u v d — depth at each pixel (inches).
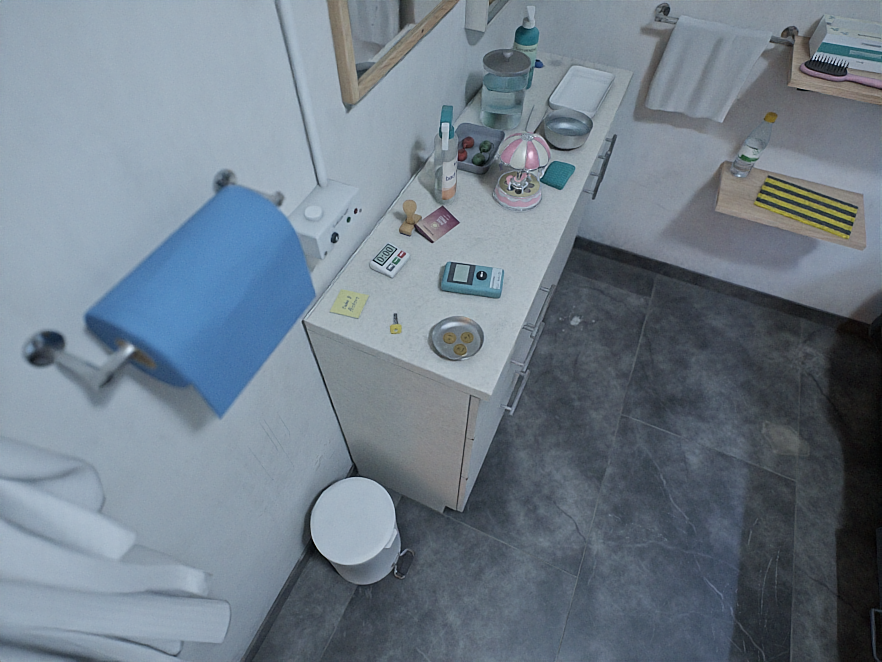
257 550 47.22
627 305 84.53
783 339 80.58
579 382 75.74
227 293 21.75
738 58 57.87
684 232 80.82
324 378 46.57
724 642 56.20
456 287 40.26
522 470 67.69
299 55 27.96
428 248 43.98
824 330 81.67
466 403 38.09
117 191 21.48
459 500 57.27
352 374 43.12
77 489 23.53
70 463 21.16
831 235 60.95
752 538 62.72
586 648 55.80
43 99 17.67
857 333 80.80
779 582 59.80
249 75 26.10
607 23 63.30
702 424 71.79
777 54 58.33
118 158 21.01
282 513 49.67
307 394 45.62
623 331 81.35
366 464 62.12
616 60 66.07
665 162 73.53
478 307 40.13
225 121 25.68
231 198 23.32
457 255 43.50
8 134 17.06
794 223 62.17
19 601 19.13
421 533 62.87
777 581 59.87
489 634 56.54
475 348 37.60
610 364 77.64
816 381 76.04
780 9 55.22
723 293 85.97
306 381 44.52
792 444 70.07
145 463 28.93
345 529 51.13
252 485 41.87
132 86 20.50
